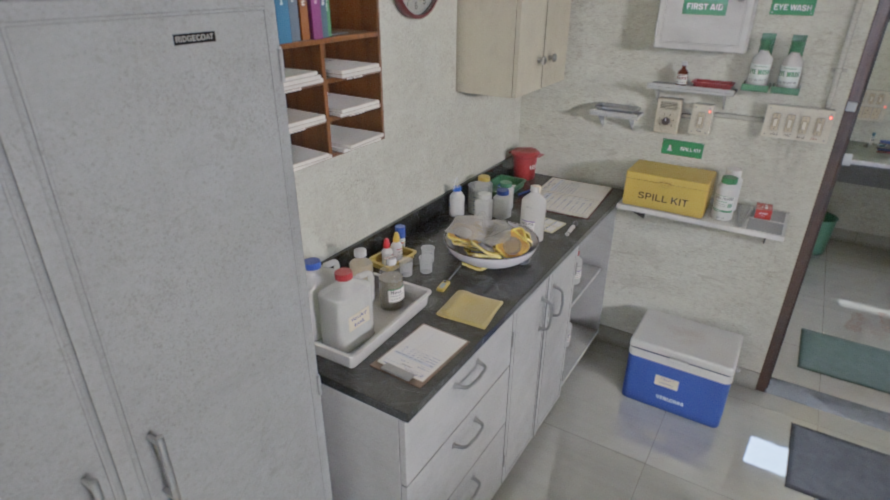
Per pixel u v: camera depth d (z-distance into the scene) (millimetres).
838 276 3829
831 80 2167
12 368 762
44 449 826
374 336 1527
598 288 2962
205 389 1056
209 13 880
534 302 1968
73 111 749
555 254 2086
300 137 1505
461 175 2523
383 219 2095
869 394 2761
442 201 2397
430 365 1490
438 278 1918
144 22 800
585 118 2728
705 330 2653
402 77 1985
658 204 2411
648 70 2498
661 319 2734
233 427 1142
